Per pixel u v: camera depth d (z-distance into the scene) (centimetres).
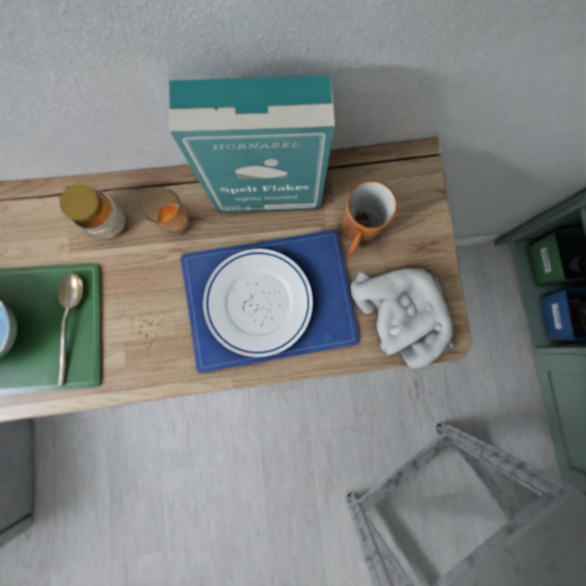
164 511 152.2
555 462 157.0
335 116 64.7
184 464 154.4
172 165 73.8
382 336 69.1
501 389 160.3
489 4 47.6
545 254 142.9
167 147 67.8
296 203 69.6
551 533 81.7
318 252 71.5
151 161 71.6
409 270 68.5
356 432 157.0
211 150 50.4
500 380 160.7
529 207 129.3
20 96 53.1
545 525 81.9
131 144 65.7
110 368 68.9
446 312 67.9
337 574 150.4
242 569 150.0
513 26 51.4
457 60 55.6
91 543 150.4
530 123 75.6
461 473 155.8
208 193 63.6
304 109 46.5
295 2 43.3
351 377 159.8
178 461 154.5
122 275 70.9
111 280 70.8
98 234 67.7
